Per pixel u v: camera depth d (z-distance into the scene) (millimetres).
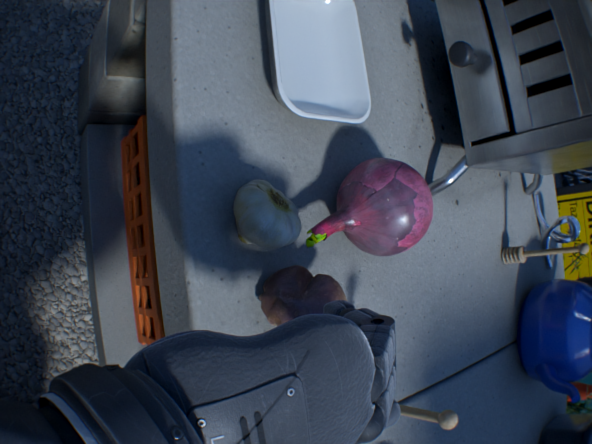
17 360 752
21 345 763
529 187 542
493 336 472
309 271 305
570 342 440
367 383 157
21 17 799
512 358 497
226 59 302
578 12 287
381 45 407
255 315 296
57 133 854
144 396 109
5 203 774
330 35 356
